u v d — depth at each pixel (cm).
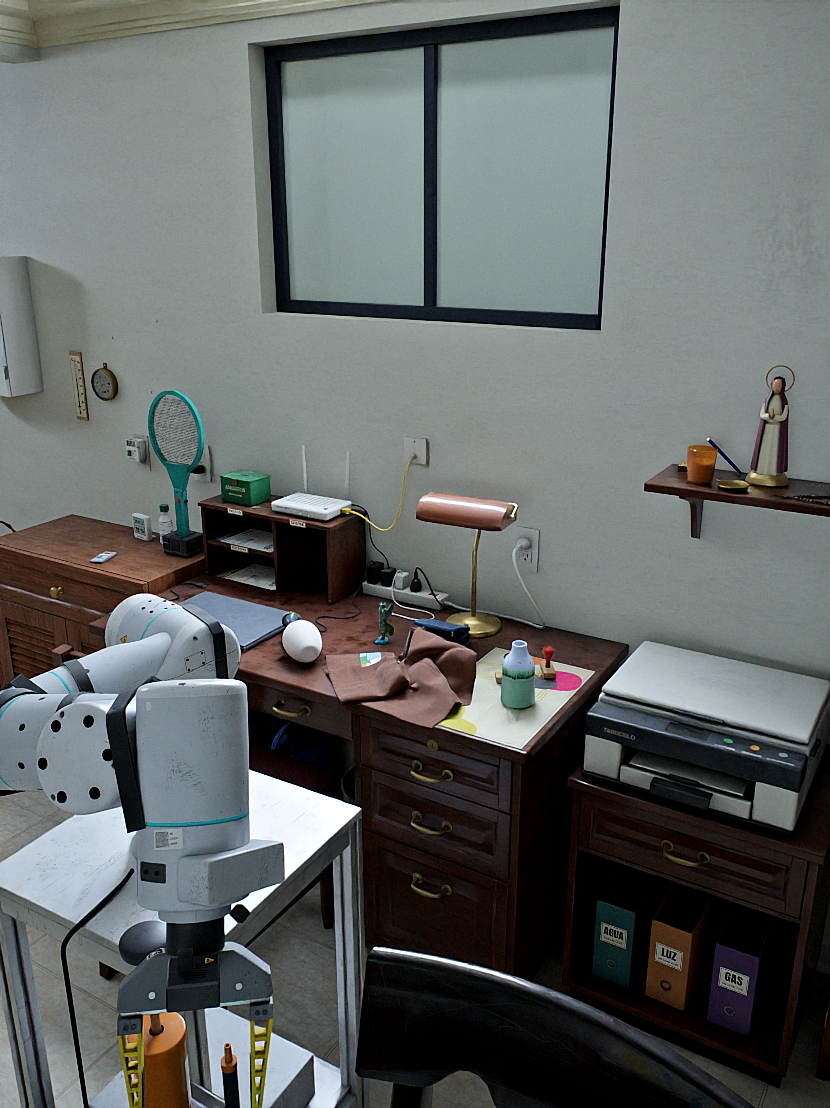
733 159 195.3
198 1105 112.7
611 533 232.5
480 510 224.6
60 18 270.8
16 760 100.0
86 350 310.3
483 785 199.1
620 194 208.9
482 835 202.4
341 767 303.1
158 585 275.9
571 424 230.0
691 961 211.5
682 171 201.0
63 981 233.2
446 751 201.9
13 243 314.1
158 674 135.0
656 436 219.9
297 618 236.7
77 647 295.0
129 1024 81.4
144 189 278.6
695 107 196.3
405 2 222.0
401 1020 114.8
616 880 230.7
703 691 203.2
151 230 281.6
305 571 278.1
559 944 244.6
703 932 217.4
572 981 222.3
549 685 215.0
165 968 82.2
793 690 203.5
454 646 212.8
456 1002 112.8
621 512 229.6
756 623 220.0
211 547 280.7
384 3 224.7
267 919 148.6
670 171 202.3
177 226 276.1
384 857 220.0
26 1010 160.7
